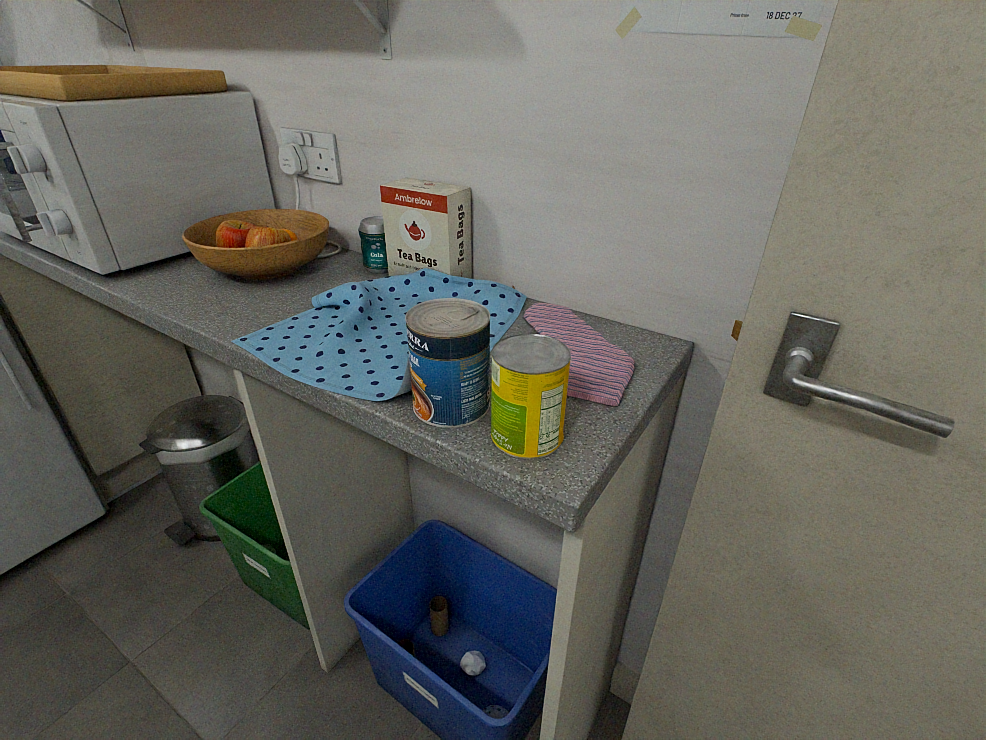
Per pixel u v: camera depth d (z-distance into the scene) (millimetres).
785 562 632
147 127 875
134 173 879
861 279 463
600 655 902
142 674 1235
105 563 1494
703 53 586
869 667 626
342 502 1091
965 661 556
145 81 878
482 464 519
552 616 1120
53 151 785
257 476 1413
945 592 537
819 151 442
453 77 768
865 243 450
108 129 831
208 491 1462
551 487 489
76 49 1301
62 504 1482
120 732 1130
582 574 577
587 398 610
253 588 1407
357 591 1093
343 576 1173
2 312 1300
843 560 587
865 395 447
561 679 670
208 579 1451
